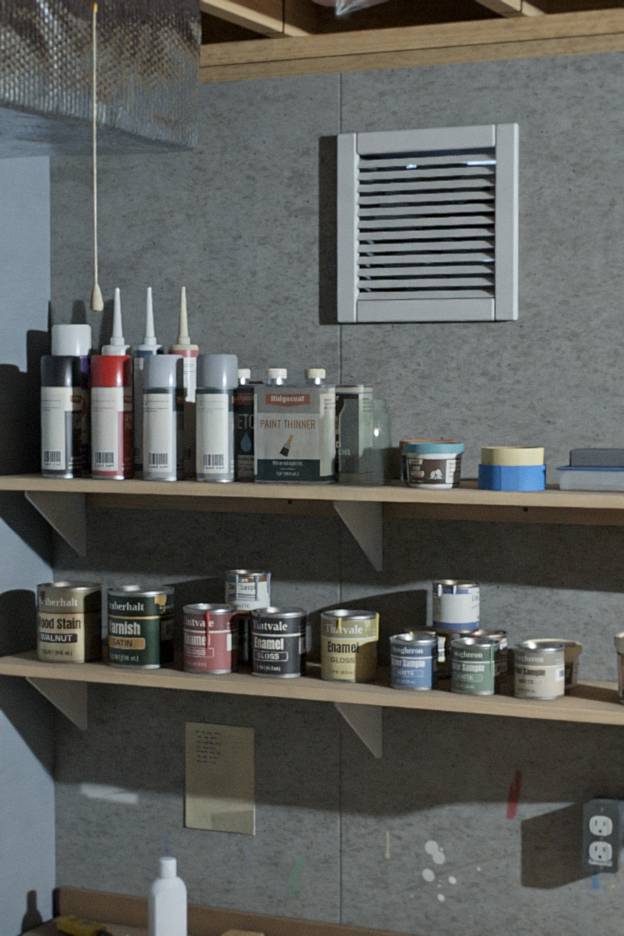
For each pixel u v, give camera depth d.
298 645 2.812
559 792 2.811
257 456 2.790
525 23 2.841
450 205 2.838
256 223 2.986
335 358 2.937
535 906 2.836
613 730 2.770
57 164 3.142
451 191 2.887
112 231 3.102
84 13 2.343
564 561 2.791
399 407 2.894
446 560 2.872
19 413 3.082
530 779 2.830
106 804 3.159
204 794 3.073
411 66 2.923
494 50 2.863
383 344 2.901
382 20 3.050
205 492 2.776
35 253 3.116
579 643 2.722
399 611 2.910
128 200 3.086
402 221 2.870
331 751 2.972
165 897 2.891
